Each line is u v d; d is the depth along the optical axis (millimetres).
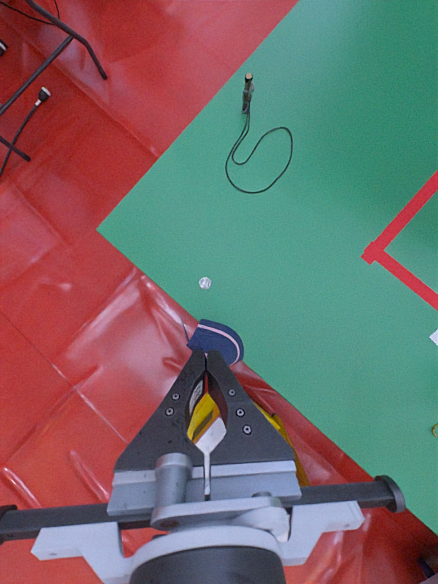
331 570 981
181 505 77
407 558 971
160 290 1076
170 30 1144
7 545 1042
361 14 325
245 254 313
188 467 90
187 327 1061
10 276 1110
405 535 976
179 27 1143
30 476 1055
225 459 101
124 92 1136
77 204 1115
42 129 1144
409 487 289
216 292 312
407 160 311
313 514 90
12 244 1118
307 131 319
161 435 109
